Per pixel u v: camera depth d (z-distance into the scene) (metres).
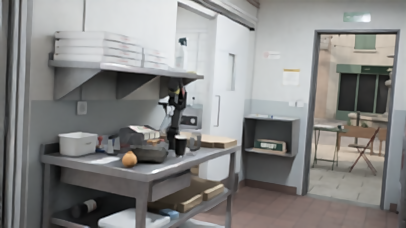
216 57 4.071
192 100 5.724
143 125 2.894
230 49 4.399
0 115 2.064
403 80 4.561
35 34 2.070
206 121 4.268
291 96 5.117
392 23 4.593
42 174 2.192
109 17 2.588
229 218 3.043
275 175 5.238
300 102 5.050
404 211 2.203
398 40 4.571
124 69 2.191
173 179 2.155
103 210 2.362
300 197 5.010
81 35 2.076
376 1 4.658
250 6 5.023
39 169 2.170
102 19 2.528
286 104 5.147
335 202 4.885
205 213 4.135
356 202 4.947
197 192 2.680
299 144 5.090
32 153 2.118
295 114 5.101
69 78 2.162
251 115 4.985
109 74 2.636
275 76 5.199
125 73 2.683
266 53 5.239
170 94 2.333
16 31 2.031
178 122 2.554
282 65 5.155
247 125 5.055
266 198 4.861
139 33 2.904
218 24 4.046
